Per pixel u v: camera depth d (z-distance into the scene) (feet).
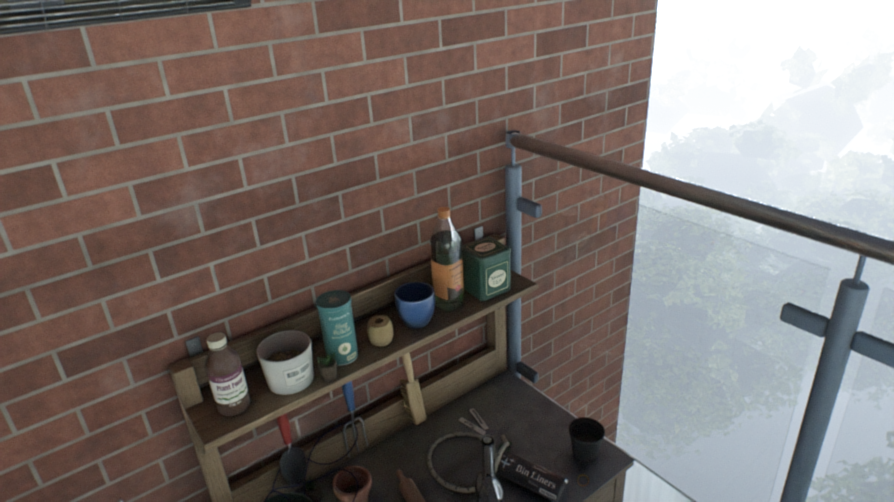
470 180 5.735
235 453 5.110
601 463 5.522
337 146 4.750
